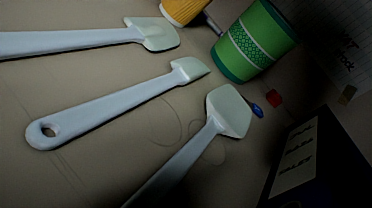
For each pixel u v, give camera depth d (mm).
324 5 450
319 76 483
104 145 163
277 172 277
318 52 473
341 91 472
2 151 122
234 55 361
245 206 227
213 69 366
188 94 275
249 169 270
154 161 184
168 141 208
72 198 131
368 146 477
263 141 337
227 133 260
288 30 324
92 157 152
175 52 314
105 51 221
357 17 433
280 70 512
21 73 153
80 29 215
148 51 271
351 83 462
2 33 151
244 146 292
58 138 136
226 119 265
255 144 315
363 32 435
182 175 183
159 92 225
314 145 273
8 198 113
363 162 354
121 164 163
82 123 152
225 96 303
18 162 124
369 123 467
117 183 153
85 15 232
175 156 190
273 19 323
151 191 157
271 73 521
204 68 313
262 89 474
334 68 468
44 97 154
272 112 434
